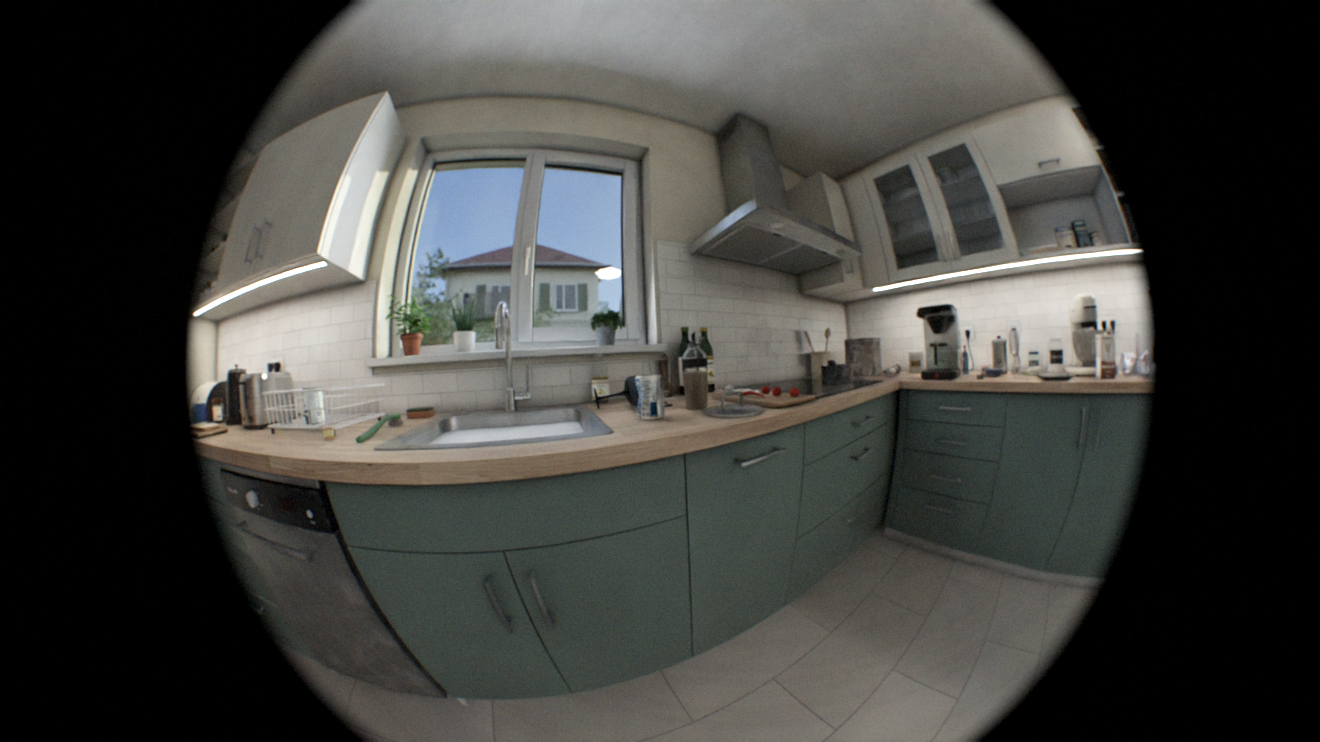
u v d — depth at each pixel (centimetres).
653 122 117.7
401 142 58.4
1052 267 41.2
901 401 103.7
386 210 63.9
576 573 44.6
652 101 106.9
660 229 119.1
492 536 38.3
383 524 28.0
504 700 33.2
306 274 36.2
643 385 66.1
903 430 102.0
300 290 41.1
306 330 46.7
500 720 24.7
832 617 68.2
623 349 107.5
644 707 41.3
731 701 41.8
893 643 43.8
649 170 117.0
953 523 69.9
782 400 72.0
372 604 21.3
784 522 70.0
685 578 55.4
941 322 84.8
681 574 55.0
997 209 55.2
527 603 39.4
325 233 33.7
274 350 34.5
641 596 50.4
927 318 90.7
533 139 96.3
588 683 42.1
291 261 25.7
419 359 73.2
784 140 134.9
